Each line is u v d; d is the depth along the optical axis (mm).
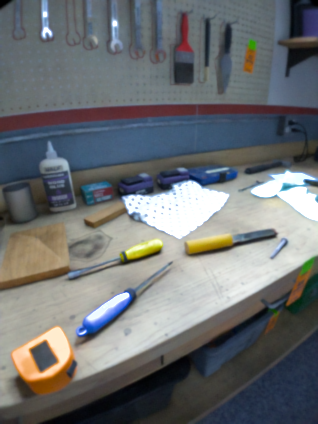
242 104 1028
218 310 374
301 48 961
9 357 295
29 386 245
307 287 1064
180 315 367
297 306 1117
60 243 521
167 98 823
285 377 1042
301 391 969
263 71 975
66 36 592
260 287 416
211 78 871
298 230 591
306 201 727
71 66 635
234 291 410
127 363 308
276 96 1110
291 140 1315
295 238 558
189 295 404
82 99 692
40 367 249
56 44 590
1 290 412
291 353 1155
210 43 804
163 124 861
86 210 717
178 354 455
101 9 599
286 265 468
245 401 960
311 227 603
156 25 670
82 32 606
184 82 793
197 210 694
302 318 1130
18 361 254
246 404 948
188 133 958
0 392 249
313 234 572
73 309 378
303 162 1230
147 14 663
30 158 712
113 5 586
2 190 623
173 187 854
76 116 726
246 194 814
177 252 516
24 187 677
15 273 428
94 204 756
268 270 457
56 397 269
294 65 1024
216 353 718
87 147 786
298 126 1295
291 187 815
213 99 917
